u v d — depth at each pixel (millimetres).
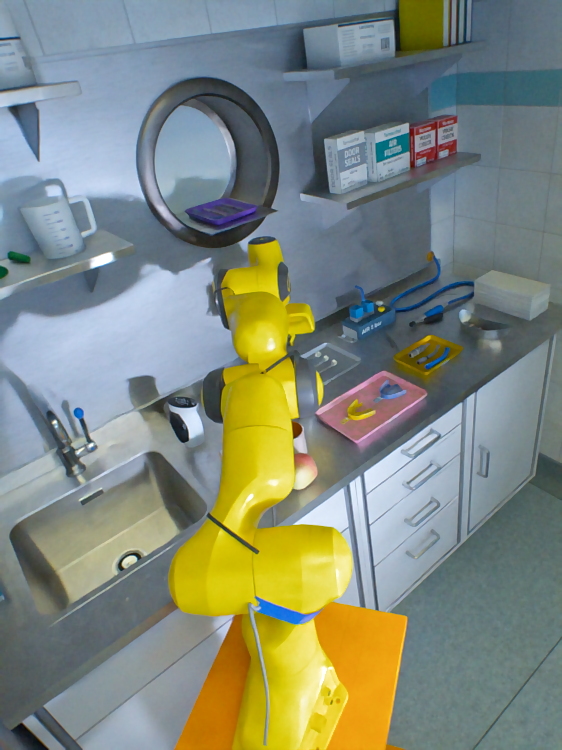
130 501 1430
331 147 1463
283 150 1501
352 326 1760
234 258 1529
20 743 952
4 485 1323
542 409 2048
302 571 669
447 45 1506
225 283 1177
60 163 1153
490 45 1701
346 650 955
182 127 1450
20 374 1264
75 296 1279
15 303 1199
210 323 1559
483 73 1761
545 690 1633
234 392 806
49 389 1322
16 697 898
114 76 1159
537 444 2151
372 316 1795
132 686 1129
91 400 1406
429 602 1921
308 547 683
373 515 1518
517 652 1738
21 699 894
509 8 1607
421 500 1677
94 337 1347
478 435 1770
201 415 1518
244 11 1288
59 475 1370
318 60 1368
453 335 1725
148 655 1125
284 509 1181
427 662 1745
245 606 680
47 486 1340
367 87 1609
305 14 1392
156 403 1523
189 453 1383
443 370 1564
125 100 1190
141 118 1226
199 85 1263
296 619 700
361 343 1752
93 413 1424
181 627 1160
